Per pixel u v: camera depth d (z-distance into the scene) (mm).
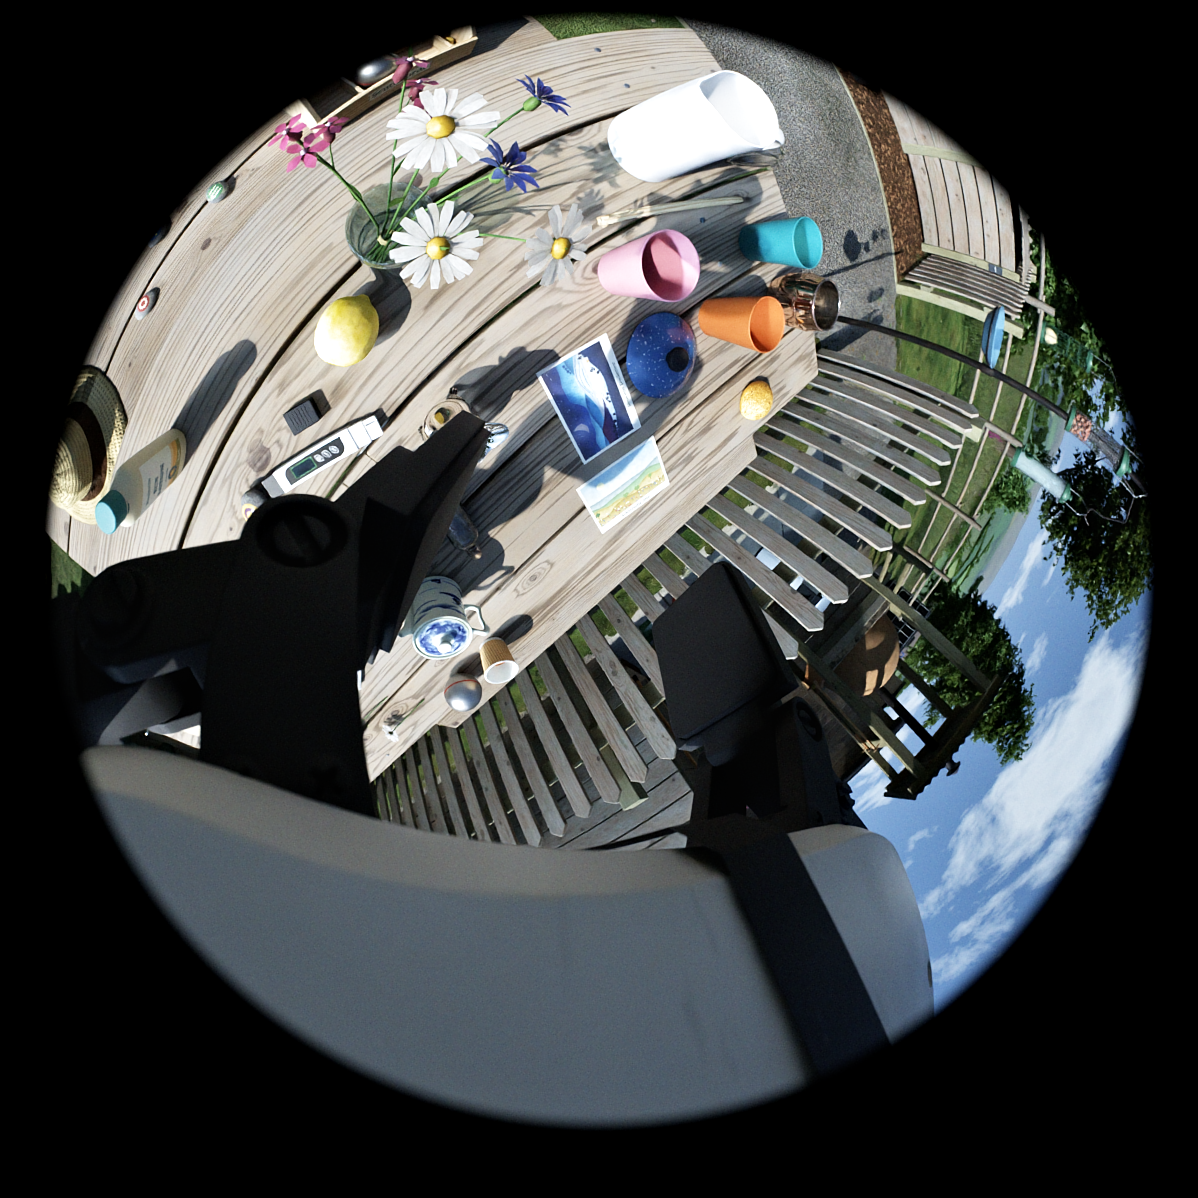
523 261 284
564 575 597
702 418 530
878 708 4262
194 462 214
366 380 287
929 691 2462
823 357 1393
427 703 624
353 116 147
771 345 380
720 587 84
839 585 938
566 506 513
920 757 2251
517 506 473
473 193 213
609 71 134
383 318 258
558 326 348
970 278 1004
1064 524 6519
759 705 63
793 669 3362
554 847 1668
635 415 470
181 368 154
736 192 298
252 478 269
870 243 1134
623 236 304
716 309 377
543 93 79
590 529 563
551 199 247
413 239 105
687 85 107
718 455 600
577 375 396
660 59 122
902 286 1373
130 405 205
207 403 195
